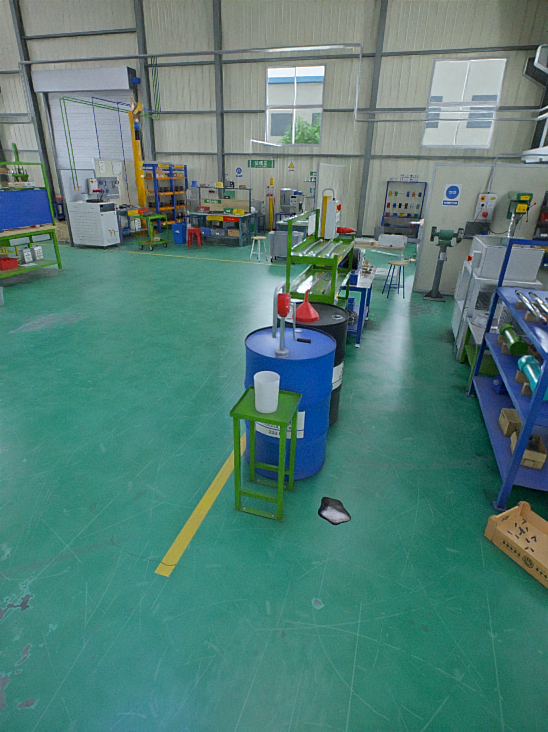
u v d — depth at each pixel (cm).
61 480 264.8
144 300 624.9
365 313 529.0
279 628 182.6
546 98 1018.9
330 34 1110.7
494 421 303.1
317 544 224.1
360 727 150.7
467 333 427.9
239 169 1322.6
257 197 1341.6
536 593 200.7
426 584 203.8
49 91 1361.7
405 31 1061.4
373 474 277.1
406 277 802.5
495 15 998.5
